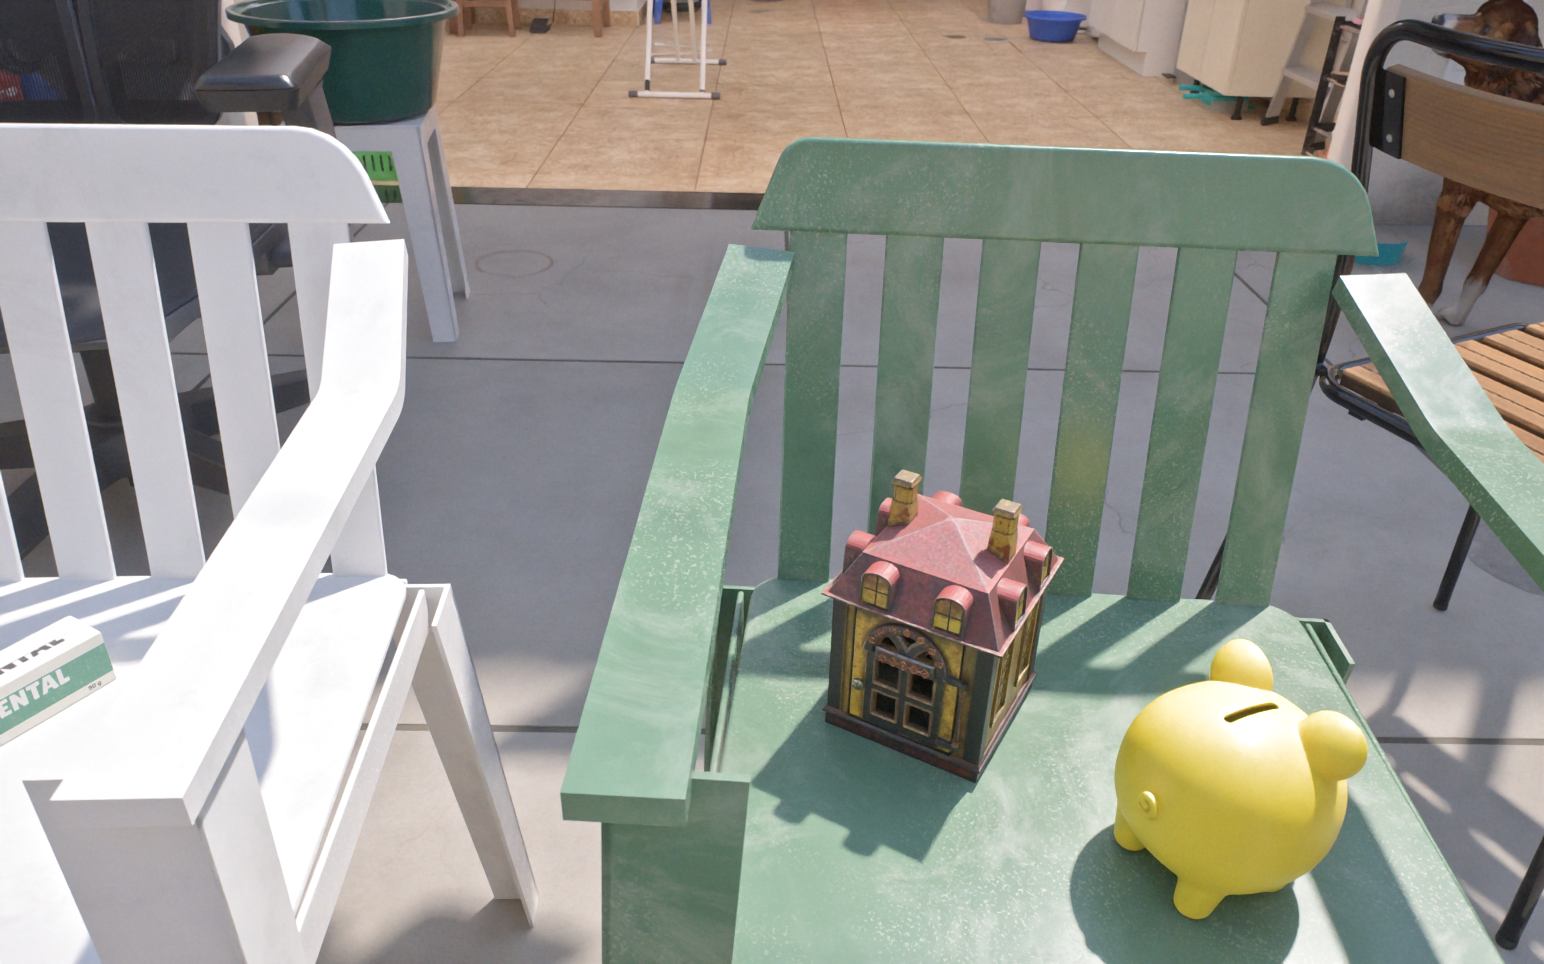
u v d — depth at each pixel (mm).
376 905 1158
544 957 1109
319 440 639
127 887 459
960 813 683
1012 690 739
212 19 1681
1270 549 860
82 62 1709
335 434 645
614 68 5249
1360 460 2050
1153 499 852
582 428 2088
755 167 3750
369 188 788
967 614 652
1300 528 1840
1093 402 830
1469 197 2387
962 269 2910
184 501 854
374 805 1275
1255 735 587
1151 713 625
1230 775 576
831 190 790
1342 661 845
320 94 1447
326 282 807
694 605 519
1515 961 1130
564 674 1480
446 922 1142
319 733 730
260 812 507
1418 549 1794
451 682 890
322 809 674
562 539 1761
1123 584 1689
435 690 965
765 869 642
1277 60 4434
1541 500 613
